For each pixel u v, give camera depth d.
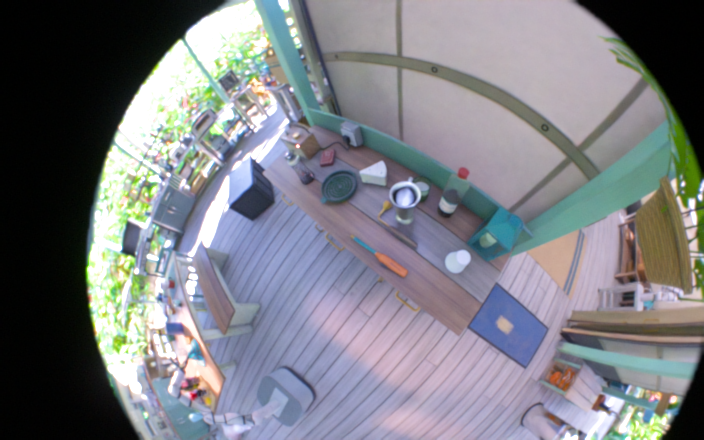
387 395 1.311
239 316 1.194
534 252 1.519
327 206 0.687
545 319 1.402
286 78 0.544
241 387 1.259
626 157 0.129
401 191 0.551
